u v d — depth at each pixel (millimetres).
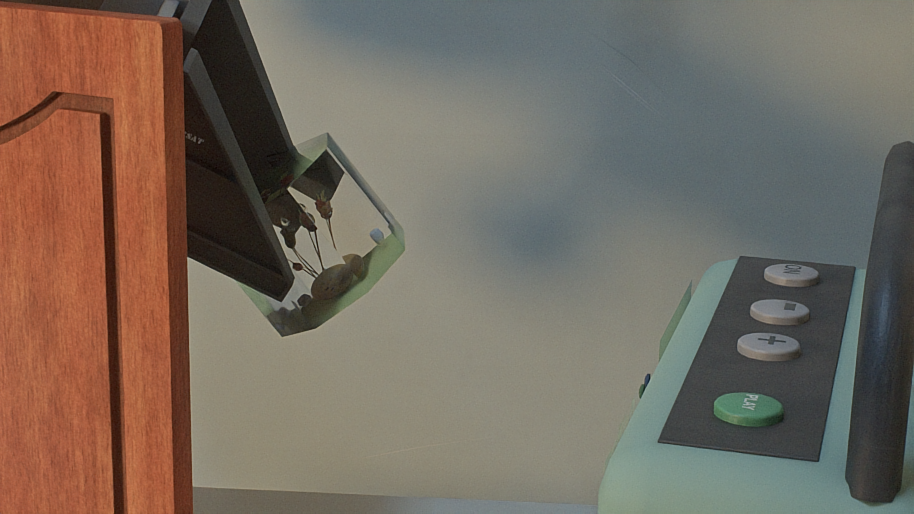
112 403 520
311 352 892
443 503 658
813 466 433
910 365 419
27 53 501
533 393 894
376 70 850
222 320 888
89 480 530
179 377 511
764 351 508
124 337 510
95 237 506
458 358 890
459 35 844
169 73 484
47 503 540
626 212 866
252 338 890
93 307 513
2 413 539
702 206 864
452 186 865
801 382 490
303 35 846
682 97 849
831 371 500
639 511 437
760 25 838
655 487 435
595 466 905
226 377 897
